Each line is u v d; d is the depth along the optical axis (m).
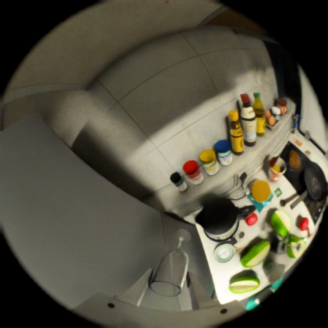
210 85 0.228
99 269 0.068
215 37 0.096
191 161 0.351
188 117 0.294
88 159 0.333
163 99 0.251
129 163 0.376
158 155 0.367
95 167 0.361
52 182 0.088
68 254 0.050
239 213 0.189
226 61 0.161
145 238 0.196
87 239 0.092
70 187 0.117
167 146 0.349
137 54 0.154
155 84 0.221
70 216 0.092
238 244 0.228
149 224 0.245
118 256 0.112
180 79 0.217
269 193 0.227
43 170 0.078
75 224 0.091
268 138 0.248
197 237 0.511
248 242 0.203
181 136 0.333
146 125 0.294
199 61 0.176
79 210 0.112
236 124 0.247
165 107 0.267
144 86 0.221
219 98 0.256
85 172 0.163
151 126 0.298
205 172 0.391
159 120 0.290
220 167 0.358
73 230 0.082
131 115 0.267
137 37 0.091
